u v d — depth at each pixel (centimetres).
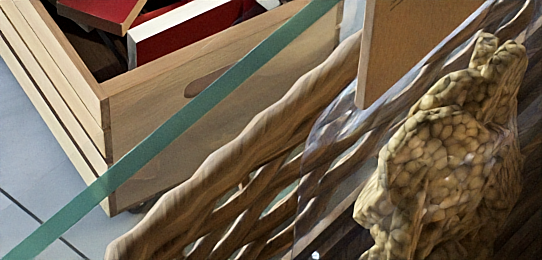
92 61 236.4
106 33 240.4
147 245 53.8
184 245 55.3
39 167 231.5
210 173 55.5
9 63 235.0
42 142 234.4
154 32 221.9
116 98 201.9
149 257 53.9
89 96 203.6
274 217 59.4
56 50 208.7
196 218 55.1
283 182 59.0
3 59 244.3
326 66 58.8
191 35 226.7
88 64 236.0
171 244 54.9
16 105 238.7
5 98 239.5
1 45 234.9
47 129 235.9
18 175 230.5
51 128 228.3
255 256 59.5
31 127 236.1
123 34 236.0
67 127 221.0
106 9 236.0
